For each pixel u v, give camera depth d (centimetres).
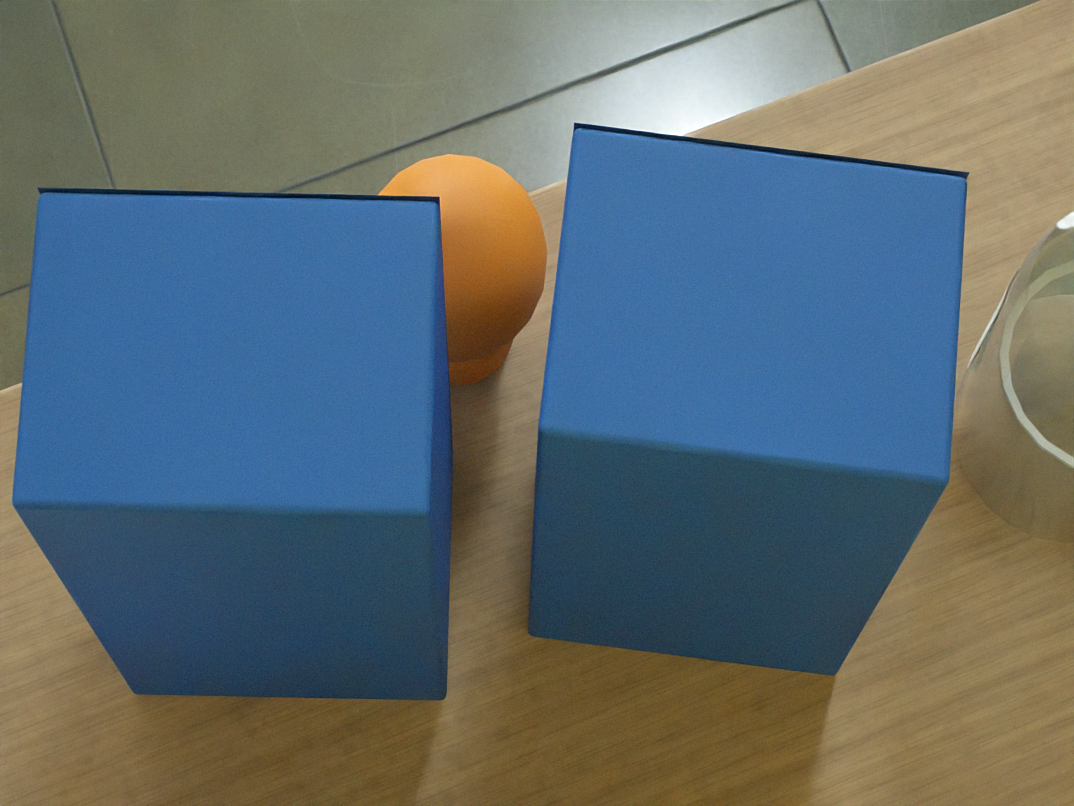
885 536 42.8
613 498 42.8
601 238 41.0
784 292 40.7
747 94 190.1
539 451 40.9
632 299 40.6
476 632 53.1
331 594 44.2
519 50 191.0
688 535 44.3
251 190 186.8
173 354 40.2
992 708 52.8
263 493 39.5
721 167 41.4
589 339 40.4
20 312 183.3
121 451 39.6
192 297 40.5
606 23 191.9
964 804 52.1
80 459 39.6
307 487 39.5
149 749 52.2
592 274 40.8
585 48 191.1
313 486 39.5
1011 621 53.4
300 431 39.8
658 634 51.4
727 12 192.4
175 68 189.9
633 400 40.1
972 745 52.6
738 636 50.7
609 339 40.4
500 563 53.6
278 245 40.8
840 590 46.4
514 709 52.6
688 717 52.6
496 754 52.3
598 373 40.2
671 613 49.6
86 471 39.5
